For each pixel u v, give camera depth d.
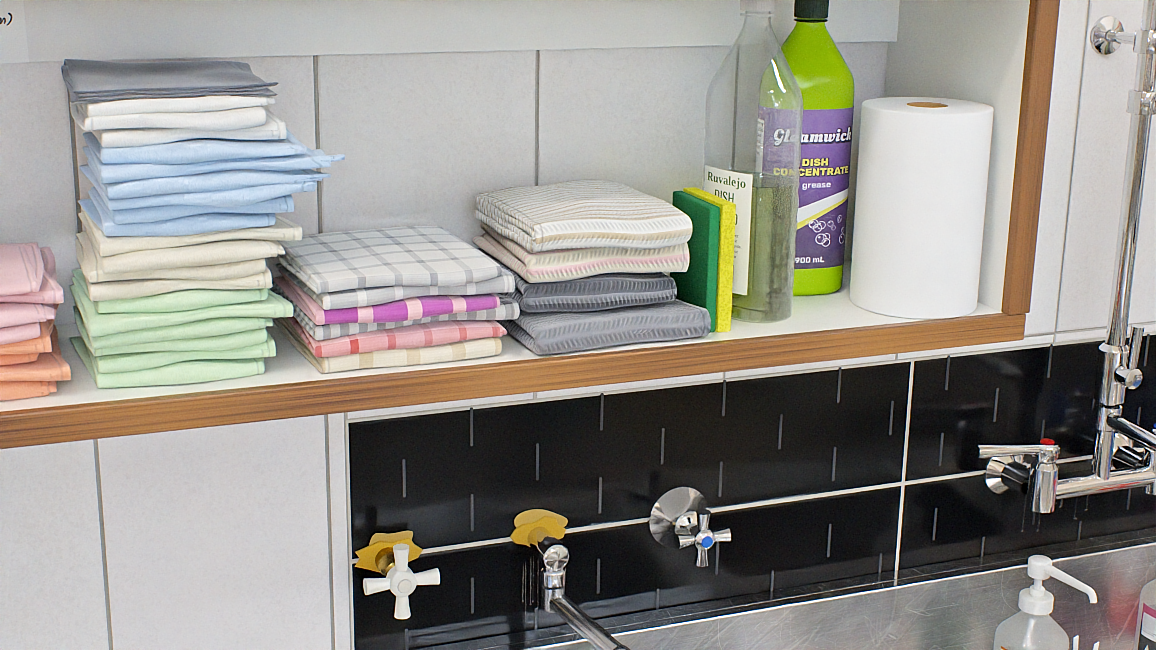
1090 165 1.746
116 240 1.172
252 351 1.233
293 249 1.323
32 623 1.438
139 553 1.457
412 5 1.399
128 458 1.430
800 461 1.707
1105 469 1.766
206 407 1.193
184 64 1.277
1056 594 1.842
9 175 1.328
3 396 1.165
